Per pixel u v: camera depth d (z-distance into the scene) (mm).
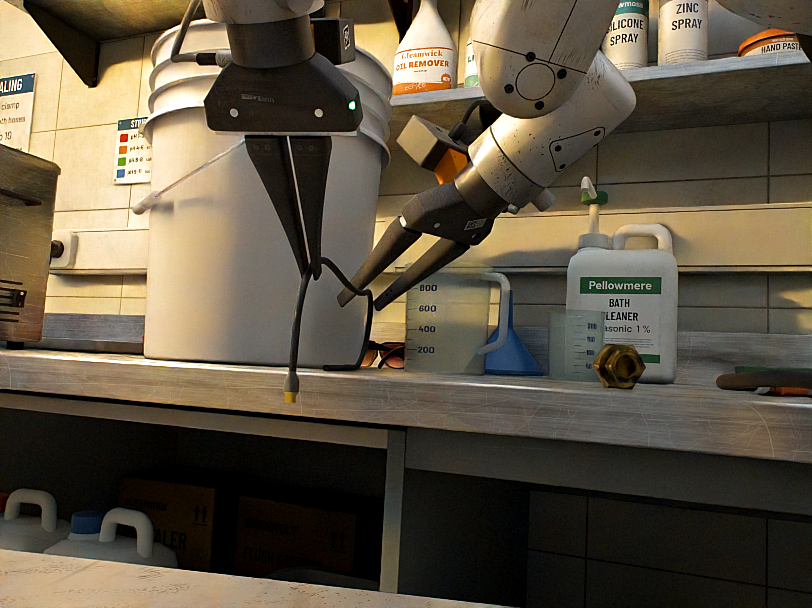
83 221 1485
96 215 1473
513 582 944
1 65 1643
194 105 686
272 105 442
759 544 934
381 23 1248
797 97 889
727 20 1019
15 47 1639
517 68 445
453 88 1047
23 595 323
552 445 488
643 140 1048
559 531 1036
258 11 384
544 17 422
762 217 943
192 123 699
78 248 1436
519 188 562
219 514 1084
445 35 1053
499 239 1085
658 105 940
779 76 831
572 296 911
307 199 487
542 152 539
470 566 725
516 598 966
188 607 319
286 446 1218
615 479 470
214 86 442
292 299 693
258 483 1232
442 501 626
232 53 422
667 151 1033
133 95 1467
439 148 611
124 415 642
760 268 940
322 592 349
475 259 1097
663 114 971
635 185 1046
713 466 447
